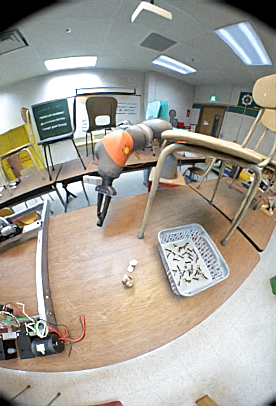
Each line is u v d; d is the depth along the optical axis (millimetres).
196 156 1657
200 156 1700
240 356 367
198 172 1924
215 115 2507
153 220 595
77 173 1034
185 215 628
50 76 1157
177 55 988
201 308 295
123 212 633
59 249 445
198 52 757
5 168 1754
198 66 1209
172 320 275
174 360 476
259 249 451
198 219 607
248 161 232
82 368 144
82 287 343
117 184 2282
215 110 2405
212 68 1121
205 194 802
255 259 406
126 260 435
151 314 293
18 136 1532
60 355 158
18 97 1091
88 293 330
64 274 368
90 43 604
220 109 2250
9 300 231
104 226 557
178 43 647
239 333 534
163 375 384
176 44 680
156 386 313
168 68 1553
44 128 2010
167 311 298
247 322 586
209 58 833
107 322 267
